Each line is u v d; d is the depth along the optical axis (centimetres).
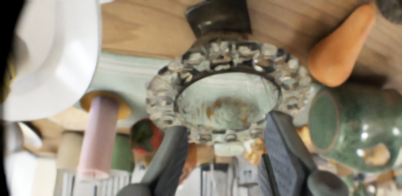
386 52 32.4
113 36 27.4
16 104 10.6
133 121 49.2
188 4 24.4
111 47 29.1
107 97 38.9
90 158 33.5
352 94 32.6
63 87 9.6
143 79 35.9
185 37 28.7
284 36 29.5
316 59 28.1
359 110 31.2
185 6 24.6
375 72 37.4
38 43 8.1
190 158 54.3
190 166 53.9
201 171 223.2
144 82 36.7
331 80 27.7
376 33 28.8
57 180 166.9
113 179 200.0
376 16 26.0
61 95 10.1
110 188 205.0
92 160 33.5
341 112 32.1
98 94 38.1
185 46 30.2
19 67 9.1
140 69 33.5
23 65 9.1
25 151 64.6
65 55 8.2
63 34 7.4
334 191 6.1
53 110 10.9
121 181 211.9
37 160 163.8
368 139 31.9
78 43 7.4
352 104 31.7
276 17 26.6
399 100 35.8
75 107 41.3
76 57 8.1
